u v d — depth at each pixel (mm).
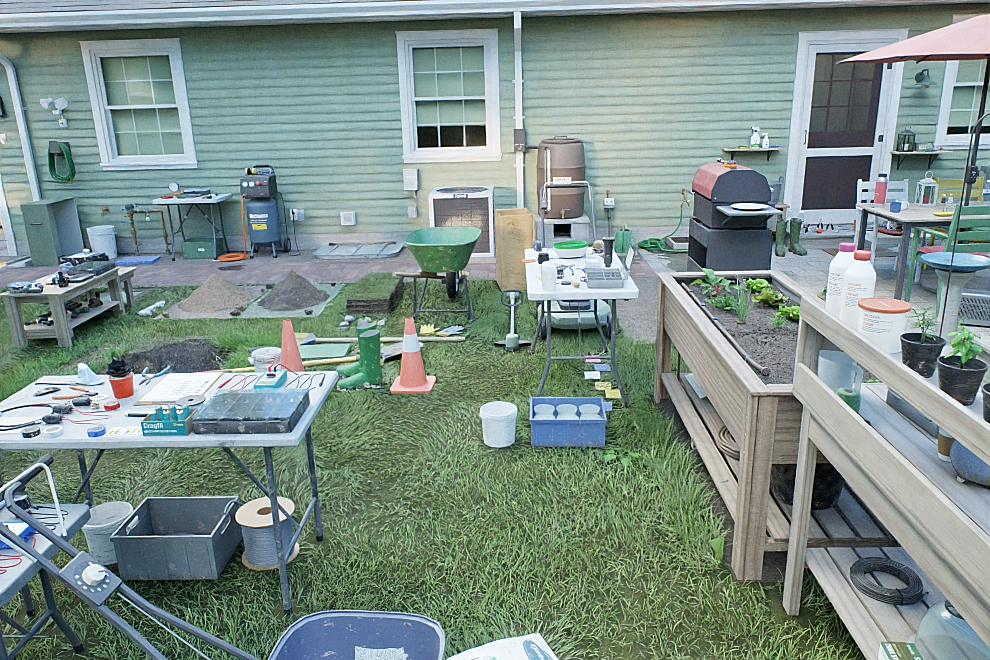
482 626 2637
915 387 1714
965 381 1651
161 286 7519
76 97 8771
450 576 2886
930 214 6288
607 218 9034
